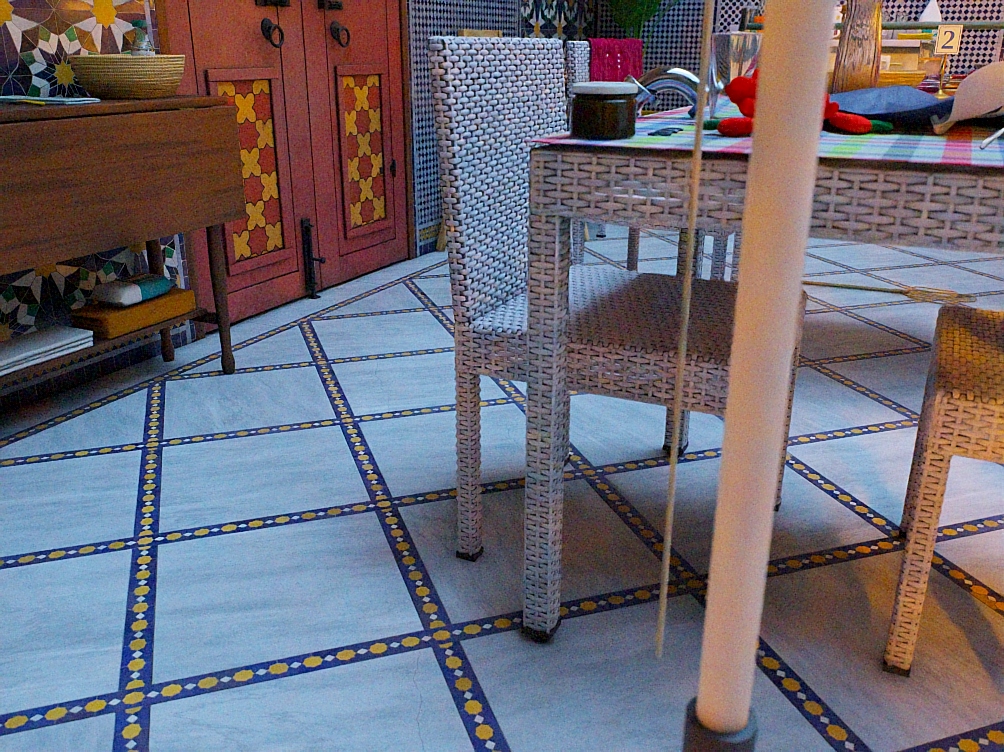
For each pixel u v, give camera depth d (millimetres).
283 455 2017
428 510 1780
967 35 4479
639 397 1358
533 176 1141
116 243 2040
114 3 2334
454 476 1921
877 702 1263
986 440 1162
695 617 1450
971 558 1620
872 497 1838
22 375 1995
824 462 1991
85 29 2270
